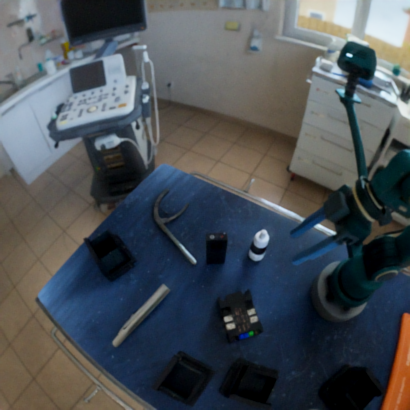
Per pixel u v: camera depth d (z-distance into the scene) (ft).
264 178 5.895
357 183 0.902
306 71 4.986
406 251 0.910
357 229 0.885
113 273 1.726
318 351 1.306
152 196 2.328
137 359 1.348
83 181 6.079
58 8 5.049
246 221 2.100
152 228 2.084
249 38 5.161
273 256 1.861
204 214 2.167
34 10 4.417
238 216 2.139
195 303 1.637
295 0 3.900
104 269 1.647
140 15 3.526
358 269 1.190
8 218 5.283
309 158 4.899
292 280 1.708
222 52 5.900
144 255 1.910
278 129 6.771
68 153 7.005
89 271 1.804
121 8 3.332
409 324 1.228
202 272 1.802
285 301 1.601
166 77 7.670
